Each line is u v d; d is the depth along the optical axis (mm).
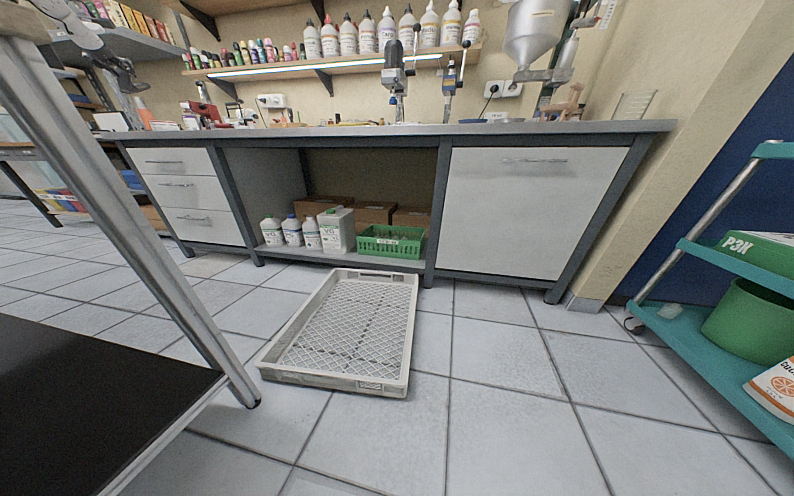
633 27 837
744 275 523
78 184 263
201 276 1225
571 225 802
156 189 1172
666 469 483
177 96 1542
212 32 1264
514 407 600
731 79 523
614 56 923
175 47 1283
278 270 1288
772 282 477
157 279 342
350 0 1087
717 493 449
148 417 400
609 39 968
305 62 1103
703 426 559
